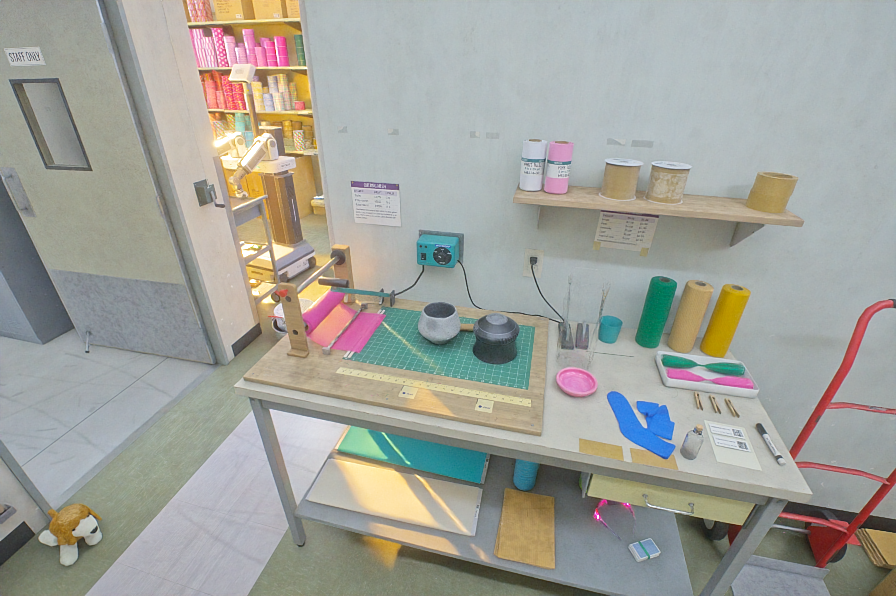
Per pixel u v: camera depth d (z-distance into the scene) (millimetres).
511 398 1204
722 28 1100
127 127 2031
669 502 1118
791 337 1455
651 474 1033
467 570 1643
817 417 1273
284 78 5044
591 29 1173
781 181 1109
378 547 1720
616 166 1204
